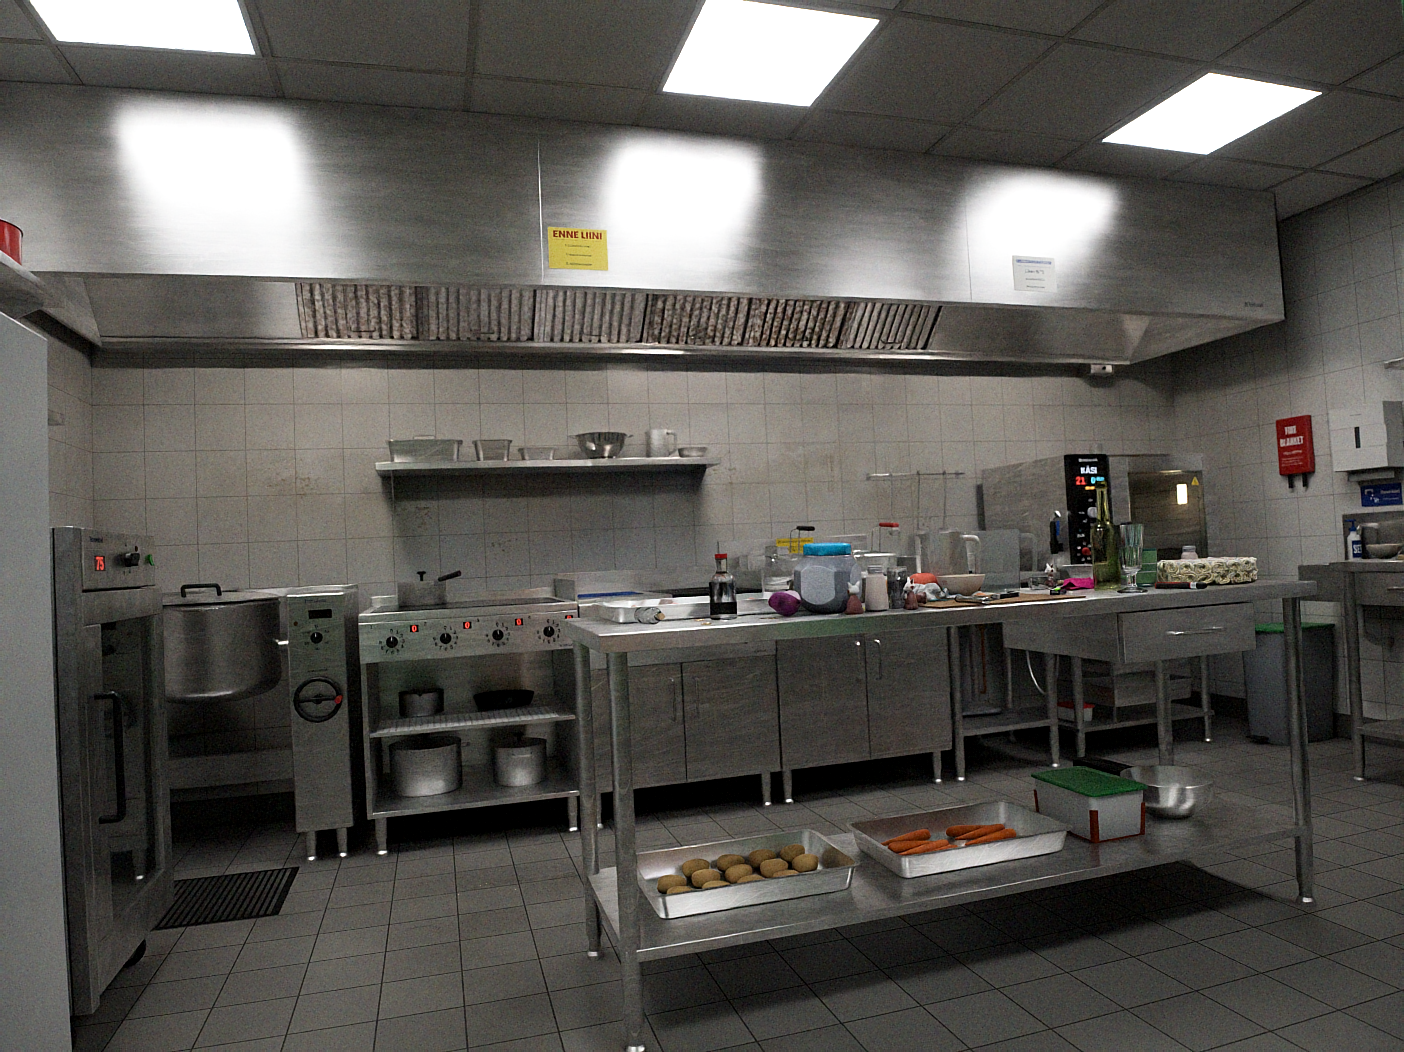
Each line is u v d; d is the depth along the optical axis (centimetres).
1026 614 216.3
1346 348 424.2
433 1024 204.4
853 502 466.4
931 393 482.6
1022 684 490.1
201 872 316.5
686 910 205.2
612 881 231.0
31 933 160.8
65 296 325.1
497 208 310.2
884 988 212.2
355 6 246.5
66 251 271.5
